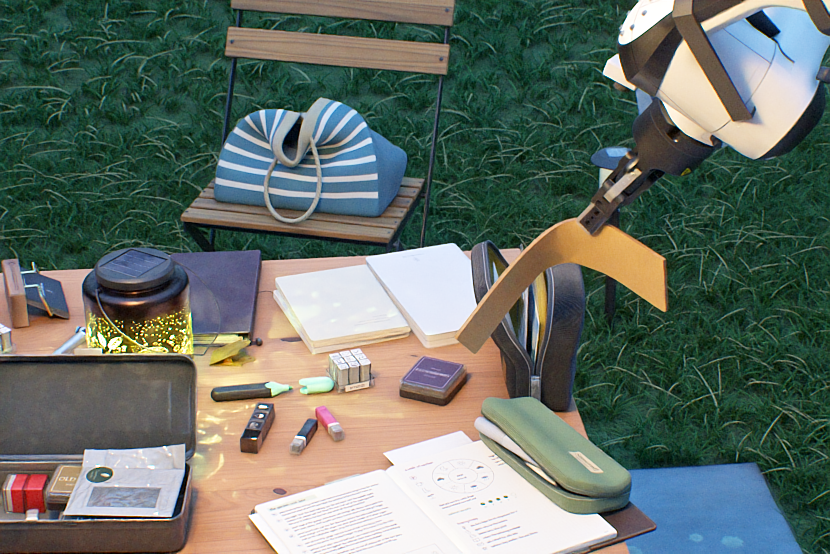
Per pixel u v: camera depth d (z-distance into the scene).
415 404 1.995
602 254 1.811
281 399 2.004
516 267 1.819
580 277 1.960
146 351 1.919
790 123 1.520
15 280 2.167
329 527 1.763
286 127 3.116
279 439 1.928
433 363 2.037
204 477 1.862
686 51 1.495
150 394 1.834
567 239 1.823
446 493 1.817
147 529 1.724
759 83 1.512
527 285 1.864
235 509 1.809
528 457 1.827
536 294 1.976
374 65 3.286
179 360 1.836
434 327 2.119
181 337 1.942
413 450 1.891
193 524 1.785
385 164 3.127
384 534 1.752
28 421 1.833
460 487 1.827
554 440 1.842
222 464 1.884
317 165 3.100
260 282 2.265
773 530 3.066
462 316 2.144
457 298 2.186
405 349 2.108
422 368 2.027
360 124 3.129
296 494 1.815
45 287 2.204
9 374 1.833
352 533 1.754
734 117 1.520
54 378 1.834
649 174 1.711
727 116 1.524
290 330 2.150
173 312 1.919
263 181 3.157
